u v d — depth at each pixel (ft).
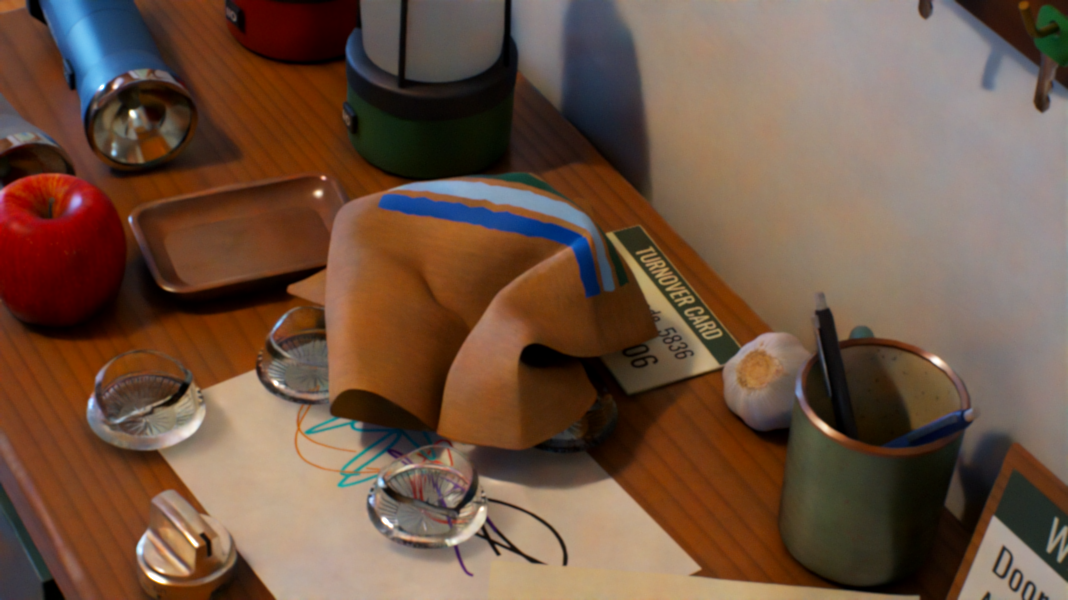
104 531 3.617
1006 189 3.499
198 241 4.173
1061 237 3.415
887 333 3.902
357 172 4.399
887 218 3.803
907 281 3.804
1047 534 3.235
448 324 3.870
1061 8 3.177
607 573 3.605
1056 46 3.125
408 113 4.279
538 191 3.882
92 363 3.925
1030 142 3.415
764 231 4.162
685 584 3.597
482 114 4.323
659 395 3.948
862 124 3.789
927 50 3.574
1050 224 3.429
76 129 4.454
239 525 3.641
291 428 3.824
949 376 3.554
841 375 3.560
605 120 4.579
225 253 4.150
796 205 4.041
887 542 3.538
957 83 3.531
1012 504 3.282
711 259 4.362
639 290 3.921
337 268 3.889
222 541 3.531
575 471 3.784
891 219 3.794
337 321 3.793
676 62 4.267
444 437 3.808
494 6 4.230
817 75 3.865
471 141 4.347
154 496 3.684
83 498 3.671
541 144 4.508
